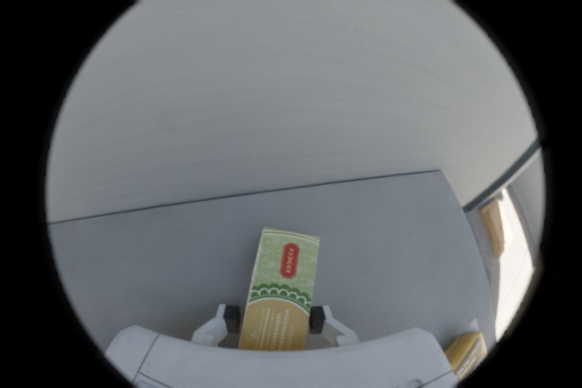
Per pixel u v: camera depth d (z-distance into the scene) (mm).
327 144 169
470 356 89
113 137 92
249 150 152
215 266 158
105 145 93
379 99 133
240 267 162
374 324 148
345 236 192
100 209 147
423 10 63
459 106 150
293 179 204
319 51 92
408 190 240
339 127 154
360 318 150
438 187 257
